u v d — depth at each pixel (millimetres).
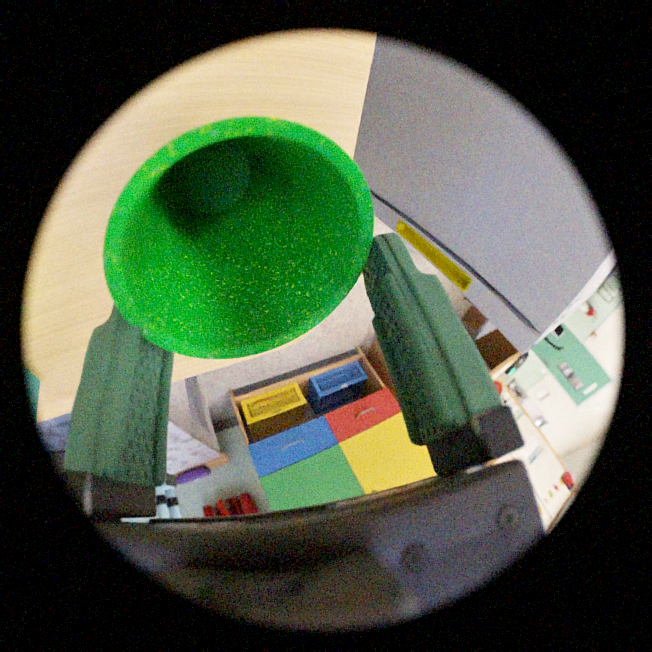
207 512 1391
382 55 345
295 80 112
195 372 259
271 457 1371
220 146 120
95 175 100
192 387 691
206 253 124
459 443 57
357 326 1784
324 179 81
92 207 111
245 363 1508
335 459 1412
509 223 300
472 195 336
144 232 78
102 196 110
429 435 67
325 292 108
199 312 101
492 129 261
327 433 1507
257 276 124
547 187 232
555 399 4095
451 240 403
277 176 115
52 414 193
